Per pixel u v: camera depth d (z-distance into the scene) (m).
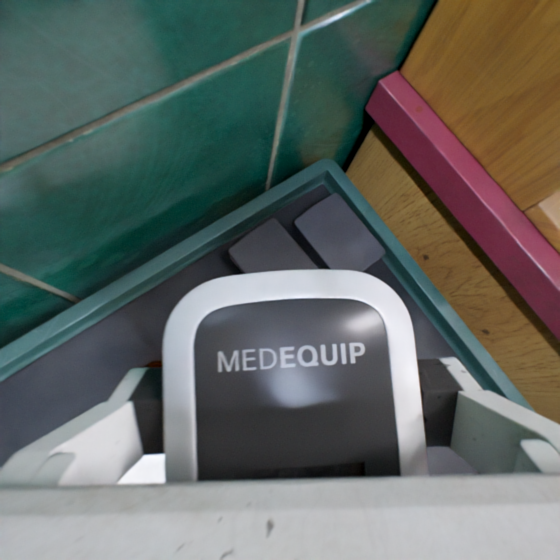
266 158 0.292
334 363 0.085
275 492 0.054
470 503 0.051
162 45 0.145
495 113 0.247
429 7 0.247
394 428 0.083
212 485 0.056
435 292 0.304
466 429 0.087
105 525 0.050
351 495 0.053
